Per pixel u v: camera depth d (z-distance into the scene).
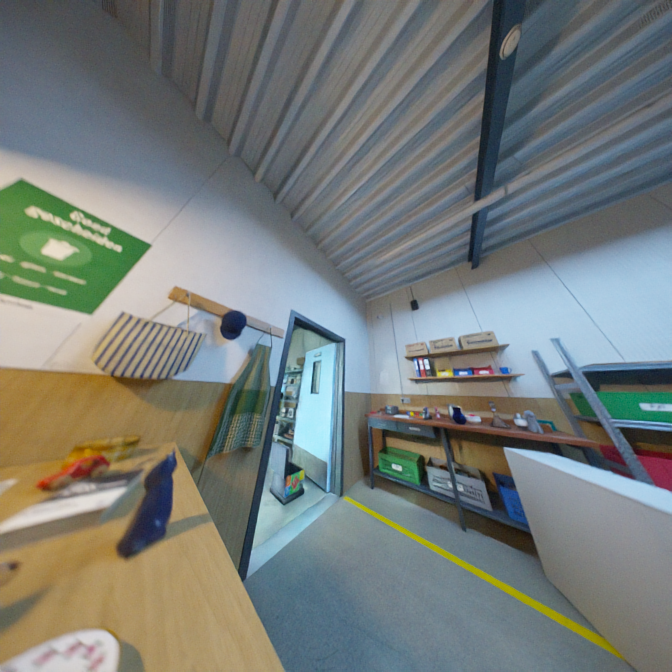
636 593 0.691
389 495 1.881
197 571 0.253
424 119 1.385
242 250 1.490
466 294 2.649
